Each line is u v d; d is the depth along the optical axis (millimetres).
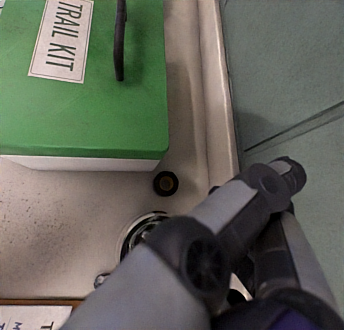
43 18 217
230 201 76
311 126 184
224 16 401
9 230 244
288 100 210
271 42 245
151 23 273
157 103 231
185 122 392
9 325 213
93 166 266
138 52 247
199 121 405
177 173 348
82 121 193
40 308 226
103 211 287
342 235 147
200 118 408
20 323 217
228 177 291
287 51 217
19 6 212
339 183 152
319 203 167
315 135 175
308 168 180
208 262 51
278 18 236
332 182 157
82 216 276
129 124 210
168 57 436
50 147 180
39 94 188
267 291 66
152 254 55
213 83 378
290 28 215
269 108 239
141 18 269
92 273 258
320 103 173
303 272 65
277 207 82
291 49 211
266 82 248
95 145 190
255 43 279
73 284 248
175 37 465
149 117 221
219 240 63
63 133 183
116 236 282
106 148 193
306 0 197
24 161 222
